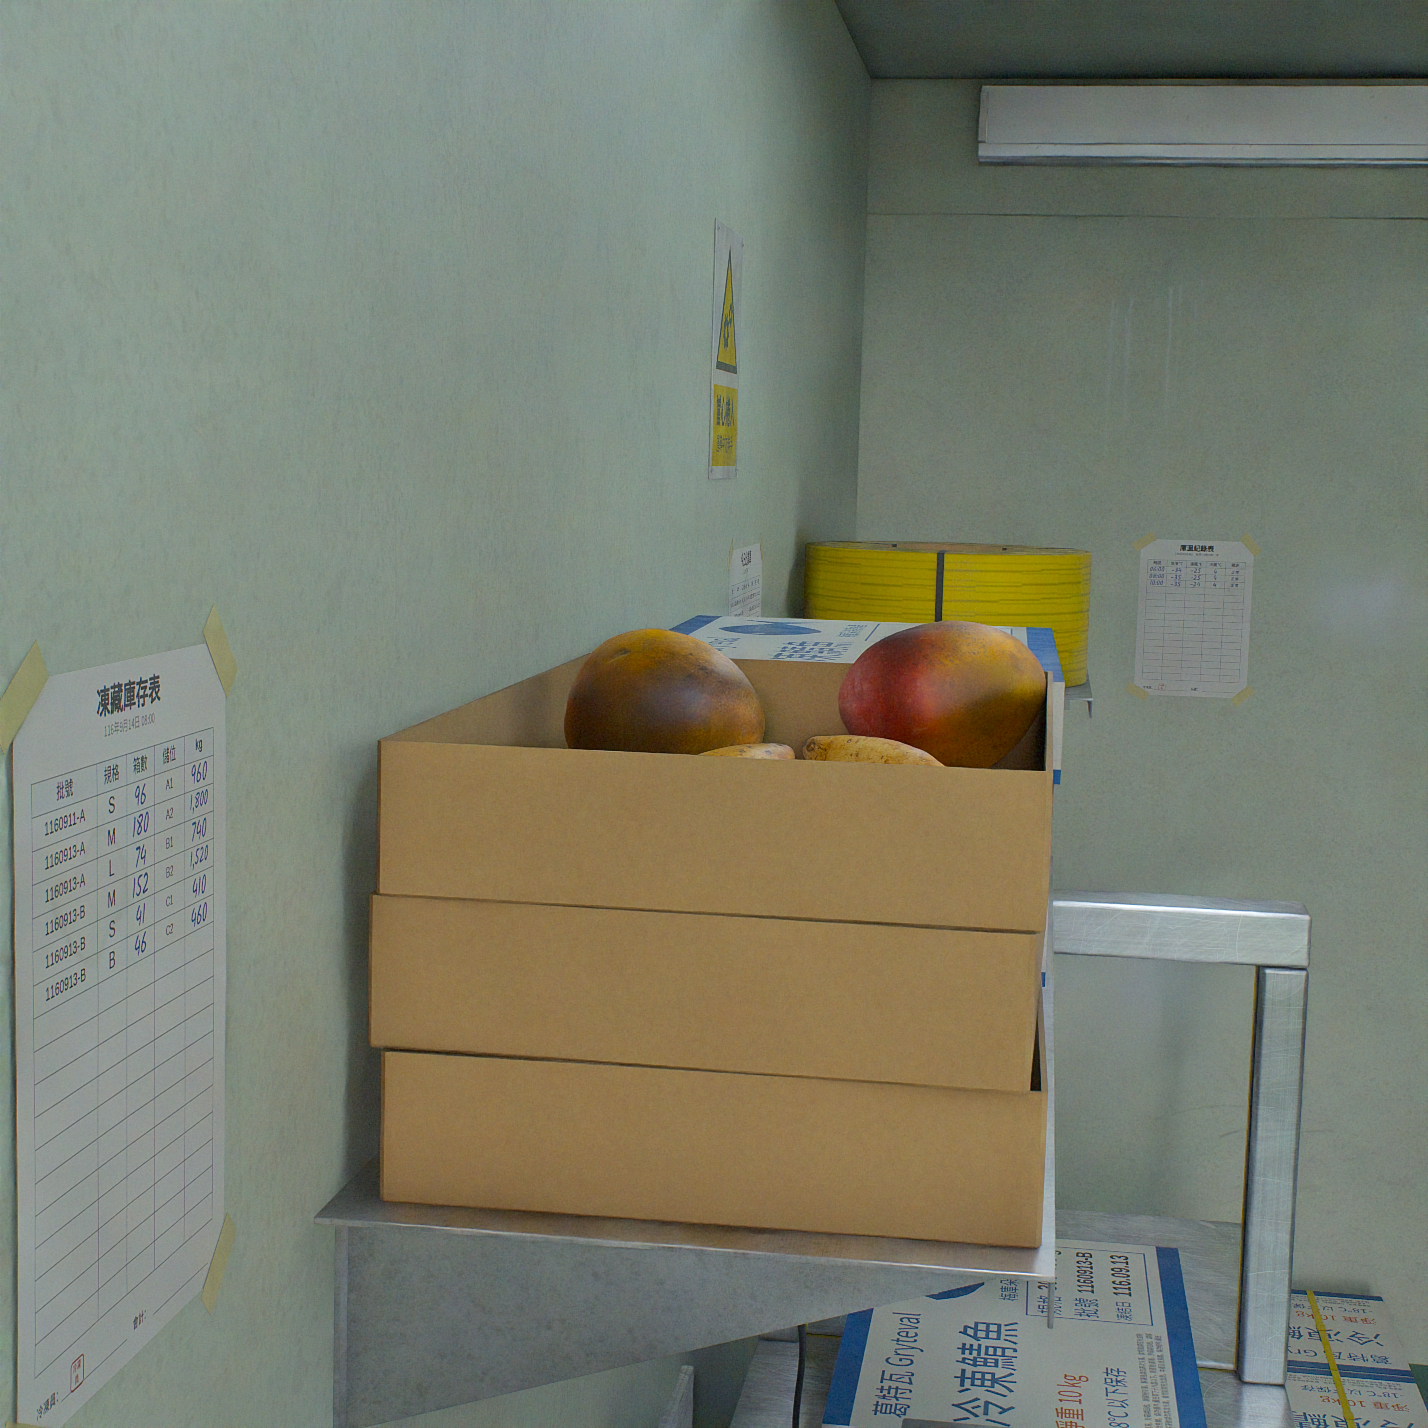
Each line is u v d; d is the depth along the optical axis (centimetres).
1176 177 414.4
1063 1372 226.6
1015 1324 238.7
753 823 115.4
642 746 144.2
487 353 146.3
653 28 199.6
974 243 421.2
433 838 118.0
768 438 292.8
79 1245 88.3
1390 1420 356.5
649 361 204.7
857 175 402.5
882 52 393.3
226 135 99.2
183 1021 98.1
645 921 116.8
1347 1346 385.9
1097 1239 290.7
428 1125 119.6
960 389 424.5
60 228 83.2
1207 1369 251.3
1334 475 416.0
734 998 116.5
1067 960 433.3
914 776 113.8
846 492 408.4
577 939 117.6
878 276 424.5
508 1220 118.2
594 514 182.9
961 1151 115.8
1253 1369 246.1
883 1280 118.6
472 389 142.9
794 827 115.1
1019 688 156.4
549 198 162.0
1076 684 318.4
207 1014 100.8
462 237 139.0
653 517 210.2
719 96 239.0
